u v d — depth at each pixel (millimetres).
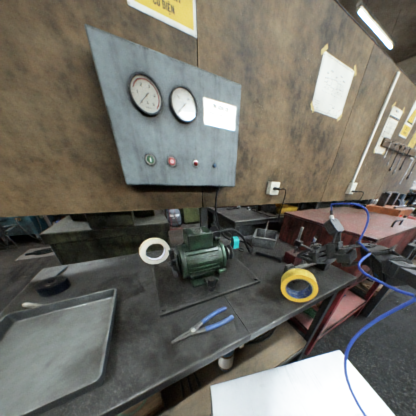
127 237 775
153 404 603
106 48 366
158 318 406
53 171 479
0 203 457
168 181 556
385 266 297
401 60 3201
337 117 926
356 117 1003
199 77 469
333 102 863
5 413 237
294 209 1247
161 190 648
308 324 1037
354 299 1283
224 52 546
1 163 426
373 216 993
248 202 894
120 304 440
